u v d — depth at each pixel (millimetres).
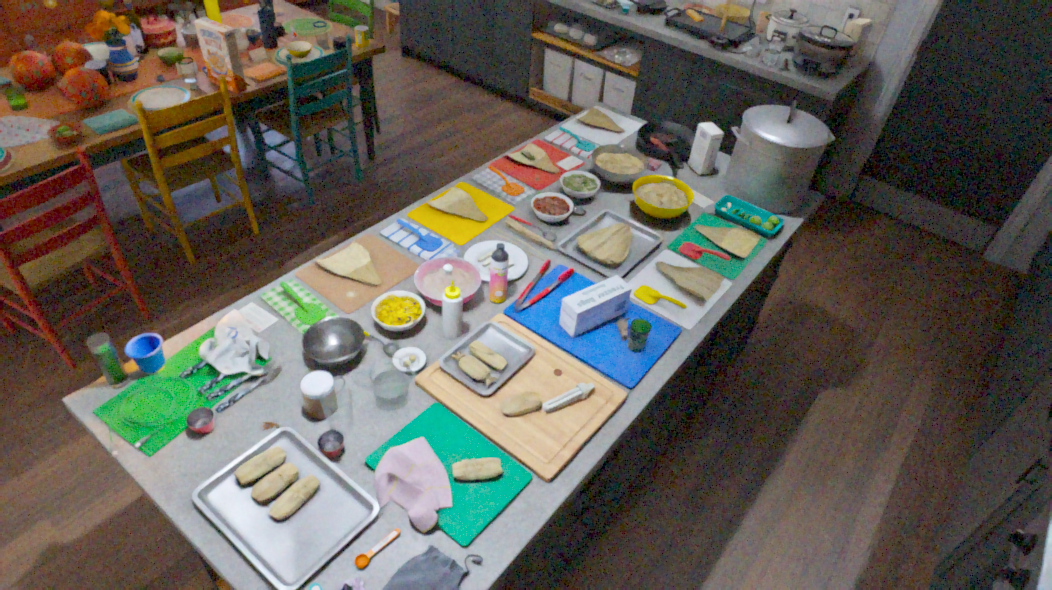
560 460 1585
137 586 2197
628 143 2819
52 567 2218
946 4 3554
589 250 2193
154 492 1454
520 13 4556
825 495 2697
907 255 4017
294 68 3318
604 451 1640
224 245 3532
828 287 3716
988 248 4034
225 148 4243
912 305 3663
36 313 2625
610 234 2257
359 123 4355
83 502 2398
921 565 2501
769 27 3906
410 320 1850
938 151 3946
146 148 3056
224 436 1576
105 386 1653
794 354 3292
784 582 2405
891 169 4165
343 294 1970
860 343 3394
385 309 1873
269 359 1759
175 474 1491
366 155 4326
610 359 1856
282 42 3732
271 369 1740
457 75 5322
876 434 2957
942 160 3957
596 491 2033
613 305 1933
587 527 2094
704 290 2129
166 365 1714
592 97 4650
